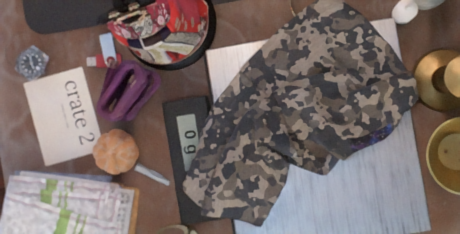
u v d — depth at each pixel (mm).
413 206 932
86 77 979
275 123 905
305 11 944
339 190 934
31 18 980
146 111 976
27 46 981
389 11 977
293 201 934
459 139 965
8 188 931
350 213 932
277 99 917
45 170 975
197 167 934
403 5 911
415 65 969
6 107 979
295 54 938
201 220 951
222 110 934
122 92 956
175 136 958
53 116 977
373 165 934
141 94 962
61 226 916
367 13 977
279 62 938
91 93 978
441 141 965
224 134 932
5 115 979
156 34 826
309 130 915
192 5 903
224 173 920
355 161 935
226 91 937
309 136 921
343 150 907
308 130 916
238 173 919
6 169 976
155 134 975
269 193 923
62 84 978
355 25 936
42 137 976
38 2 980
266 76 938
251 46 941
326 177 934
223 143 932
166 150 974
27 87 978
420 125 971
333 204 933
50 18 979
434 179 968
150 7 804
